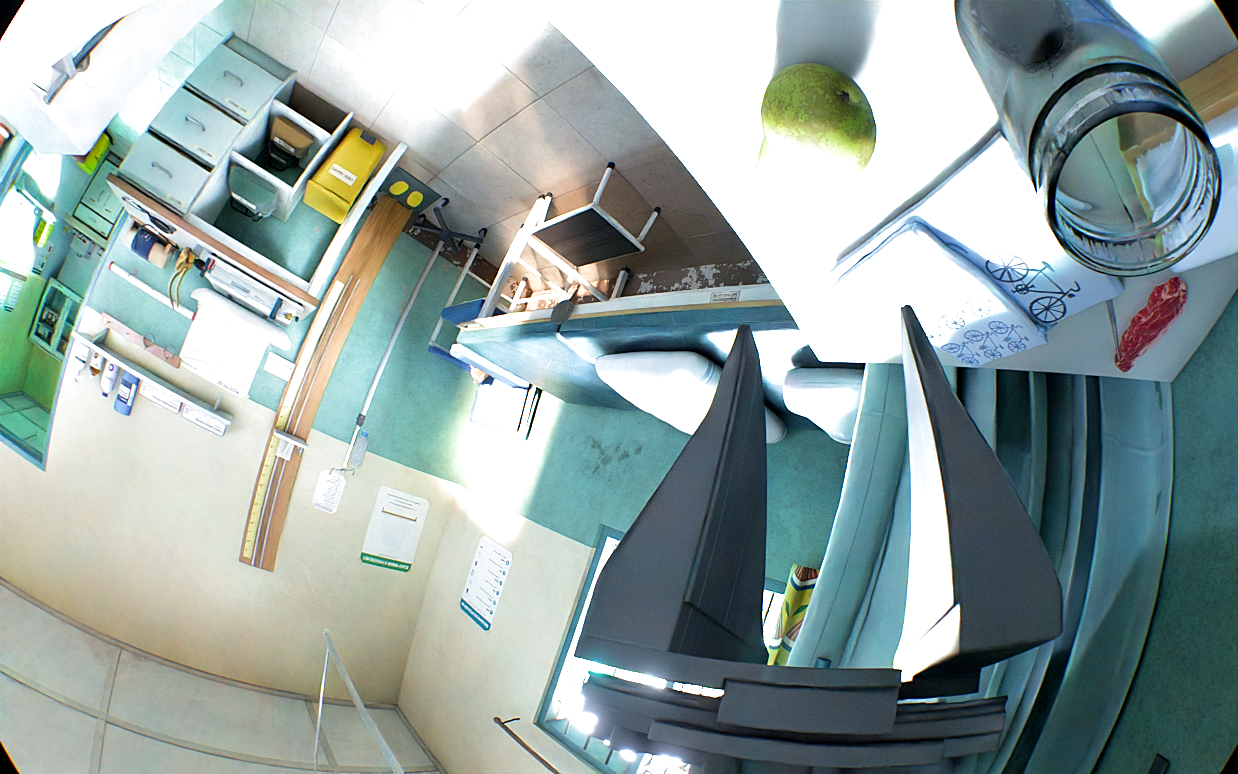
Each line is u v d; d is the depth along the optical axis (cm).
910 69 13.8
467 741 159.6
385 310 205.2
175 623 110.7
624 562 8.3
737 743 5.1
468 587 201.7
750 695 5.7
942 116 15.2
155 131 69.4
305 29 87.9
